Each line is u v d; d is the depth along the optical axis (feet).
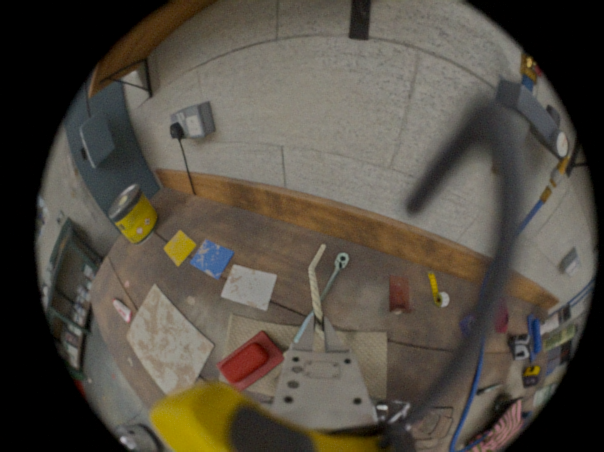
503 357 0.656
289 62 0.584
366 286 1.179
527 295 0.864
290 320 1.022
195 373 0.708
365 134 0.822
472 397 0.516
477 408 0.441
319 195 1.307
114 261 1.096
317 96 0.727
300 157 1.094
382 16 0.238
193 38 0.356
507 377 0.495
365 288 1.170
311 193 1.320
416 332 0.963
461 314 1.006
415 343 0.916
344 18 0.304
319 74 0.617
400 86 0.537
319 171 1.136
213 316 0.985
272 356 0.828
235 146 1.168
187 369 0.709
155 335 0.789
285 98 0.778
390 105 0.640
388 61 0.452
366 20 0.280
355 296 1.134
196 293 1.068
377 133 0.791
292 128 0.934
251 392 0.715
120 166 1.265
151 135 1.272
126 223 1.018
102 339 1.851
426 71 0.413
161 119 1.047
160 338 0.788
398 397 0.696
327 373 0.356
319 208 1.235
